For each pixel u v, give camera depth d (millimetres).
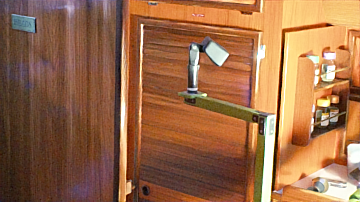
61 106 1631
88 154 1583
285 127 2217
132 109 2604
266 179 1734
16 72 1746
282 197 2203
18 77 1743
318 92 2367
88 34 1524
